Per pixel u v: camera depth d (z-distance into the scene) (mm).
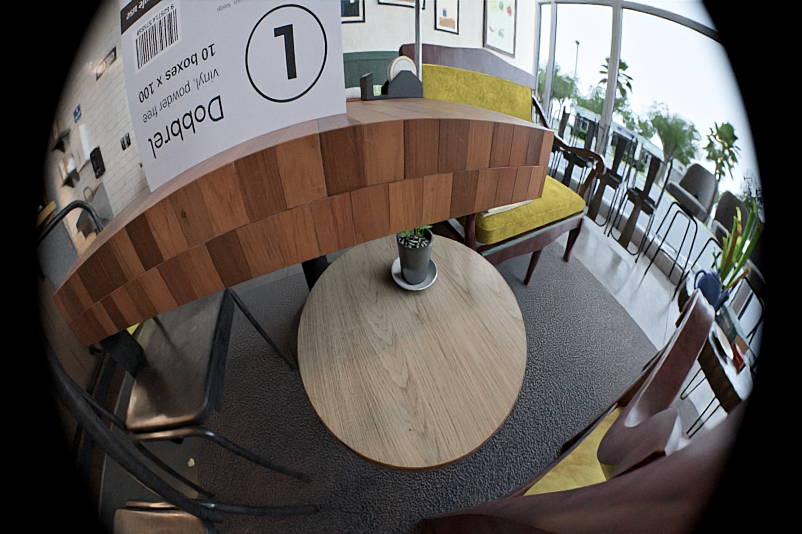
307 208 172
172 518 94
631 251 1339
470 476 521
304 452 571
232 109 189
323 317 480
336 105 251
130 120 692
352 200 186
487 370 380
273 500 437
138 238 97
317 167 159
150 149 138
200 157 192
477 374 376
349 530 415
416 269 513
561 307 965
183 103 146
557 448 517
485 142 209
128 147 778
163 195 110
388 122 164
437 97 946
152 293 123
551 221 867
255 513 239
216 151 201
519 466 512
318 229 186
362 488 510
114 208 852
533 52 2061
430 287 543
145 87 97
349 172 173
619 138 1353
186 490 339
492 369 380
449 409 335
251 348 839
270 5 146
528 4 1653
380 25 1482
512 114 1141
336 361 403
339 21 193
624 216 1550
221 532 296
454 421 319
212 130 186
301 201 167
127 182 895
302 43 191
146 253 107
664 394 112
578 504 59
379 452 288
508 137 217
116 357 178
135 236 94
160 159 155
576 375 692
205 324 380
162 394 233
